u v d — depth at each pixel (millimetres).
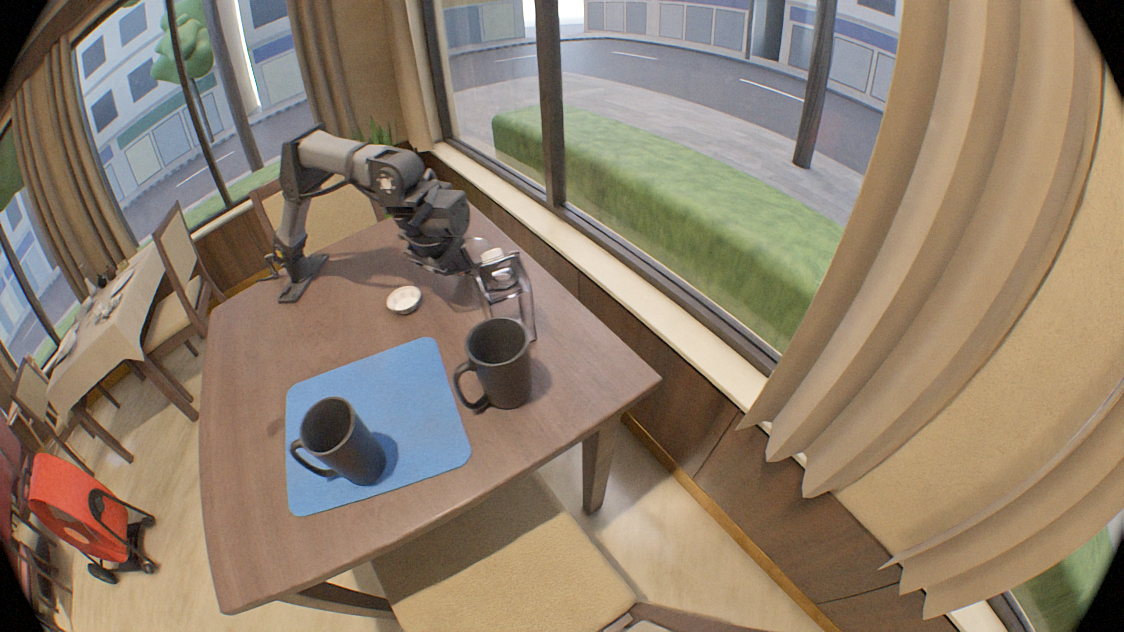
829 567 649
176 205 1155
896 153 269
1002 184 173
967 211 227
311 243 1147
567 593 593
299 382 601
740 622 809
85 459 921
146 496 944
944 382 304
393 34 1416
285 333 698
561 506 729
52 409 848
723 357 842
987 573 206
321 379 607
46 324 772
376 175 487
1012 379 229
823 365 499
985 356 254
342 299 766
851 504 564
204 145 1407
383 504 455
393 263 848
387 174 481
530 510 719
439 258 638
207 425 522
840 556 608
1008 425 237
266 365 634
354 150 491
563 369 617
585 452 819
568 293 745
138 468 1037
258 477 463
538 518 706
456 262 681
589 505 1052
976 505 288
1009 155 152
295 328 708
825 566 662
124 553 557
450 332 684
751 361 819
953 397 330
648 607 513
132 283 978
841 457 469
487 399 556
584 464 875
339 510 442
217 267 1804
